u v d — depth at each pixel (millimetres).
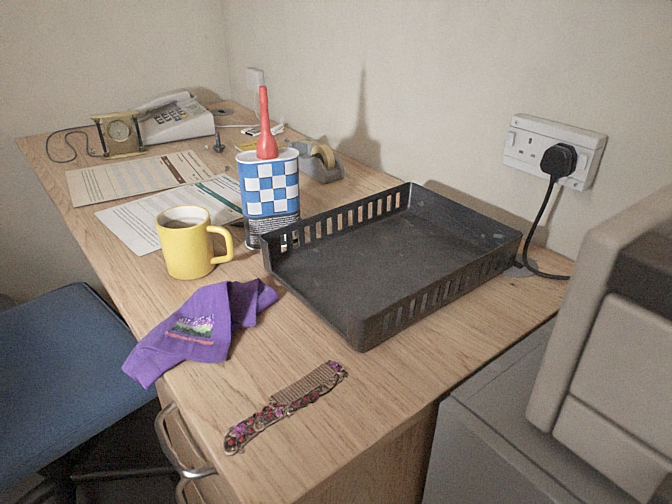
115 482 1244
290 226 785
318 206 979
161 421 664
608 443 419
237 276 770
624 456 410
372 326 606
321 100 1252
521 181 858
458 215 858
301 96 1319
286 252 802
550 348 440
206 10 1493
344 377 591
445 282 672
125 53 1405
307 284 746
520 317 689
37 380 939
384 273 772
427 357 621
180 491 753
